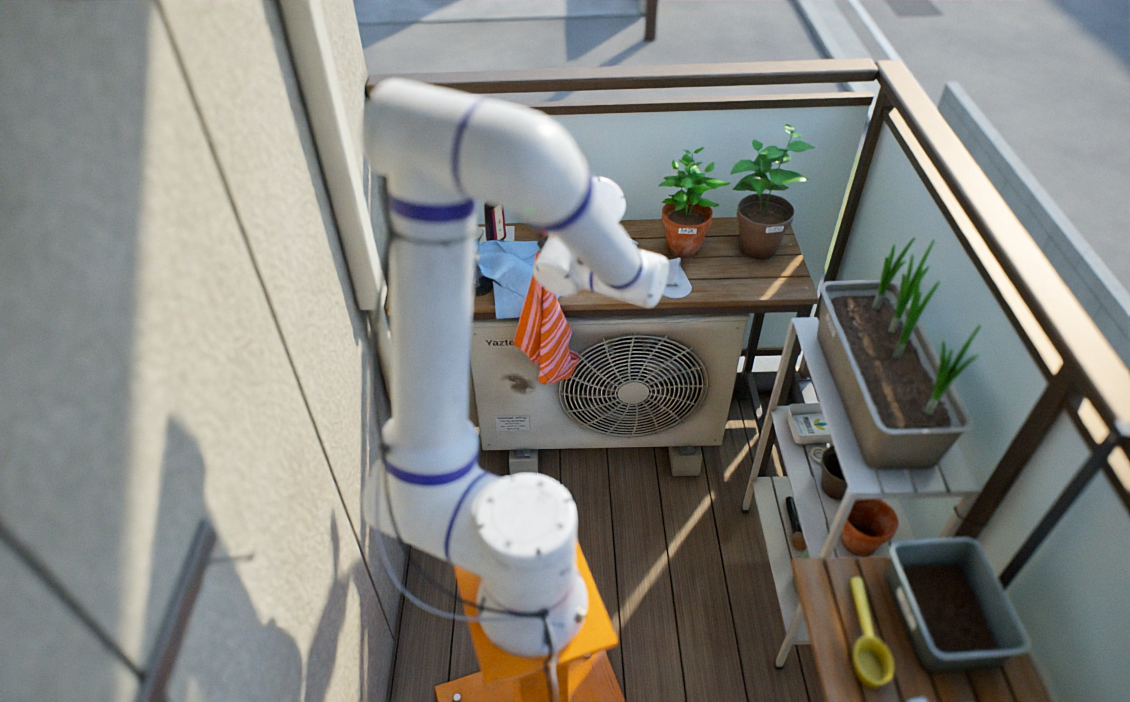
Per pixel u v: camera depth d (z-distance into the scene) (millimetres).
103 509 797
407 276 1048
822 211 2225
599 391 2598
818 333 1762
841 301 1697
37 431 699
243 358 1158
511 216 2237
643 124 2033
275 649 1259
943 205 1644
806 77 1911
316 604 1472
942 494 1488
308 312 1464
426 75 1954
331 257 1621
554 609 1282
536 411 2324
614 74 1924
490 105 933
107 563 802
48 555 710
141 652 862
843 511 1526
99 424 794
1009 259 1377
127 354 848
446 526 1226
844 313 1670
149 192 901
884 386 1518
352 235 1670
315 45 1379
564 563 1209
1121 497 1139
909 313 1500
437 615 2177
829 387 1675
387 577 2066
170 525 932
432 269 1036
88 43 790
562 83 1922
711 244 2105
